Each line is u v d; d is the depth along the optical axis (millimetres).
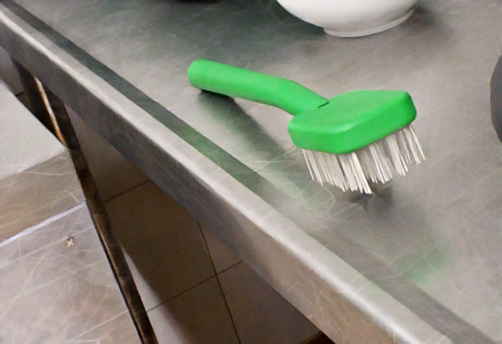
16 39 960
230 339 1660
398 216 528
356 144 508
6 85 1353
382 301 459
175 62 792
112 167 1463
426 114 614
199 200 629
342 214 543
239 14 846
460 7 738
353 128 506
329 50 734
